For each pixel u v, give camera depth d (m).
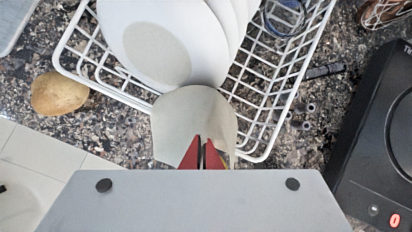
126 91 0.388
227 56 0.265
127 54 0.292
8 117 0.360
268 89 0.402
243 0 0.254
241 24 0.276
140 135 0.390
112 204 0.076
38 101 0.311
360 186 0.381
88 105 0.378
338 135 0.432
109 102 0.383
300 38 0.439
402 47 0.398
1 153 1.114
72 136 0.373
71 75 0.260
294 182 0.086
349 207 0.378
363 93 0.417
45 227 0.068
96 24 0.382
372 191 0.385
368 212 0.382
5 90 0.360
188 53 0.259
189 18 0.228
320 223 0.074
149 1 0.224
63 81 0.322
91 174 0.086
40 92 0.312
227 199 0.080
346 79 0.453
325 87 0.445
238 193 0.082
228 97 0.415
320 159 0.441
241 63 0.420
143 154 0.391
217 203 0.078
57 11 0.373
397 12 0.384
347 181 0.378
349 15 0.456
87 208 0.074
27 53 0.365
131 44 0.274
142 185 0.083
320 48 0.445
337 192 0.375
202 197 0.080
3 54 0.358
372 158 0.386
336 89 0.449
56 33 0.372
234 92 0.417
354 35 0.457
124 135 0.386
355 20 0.458
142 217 0.072
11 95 0.361
